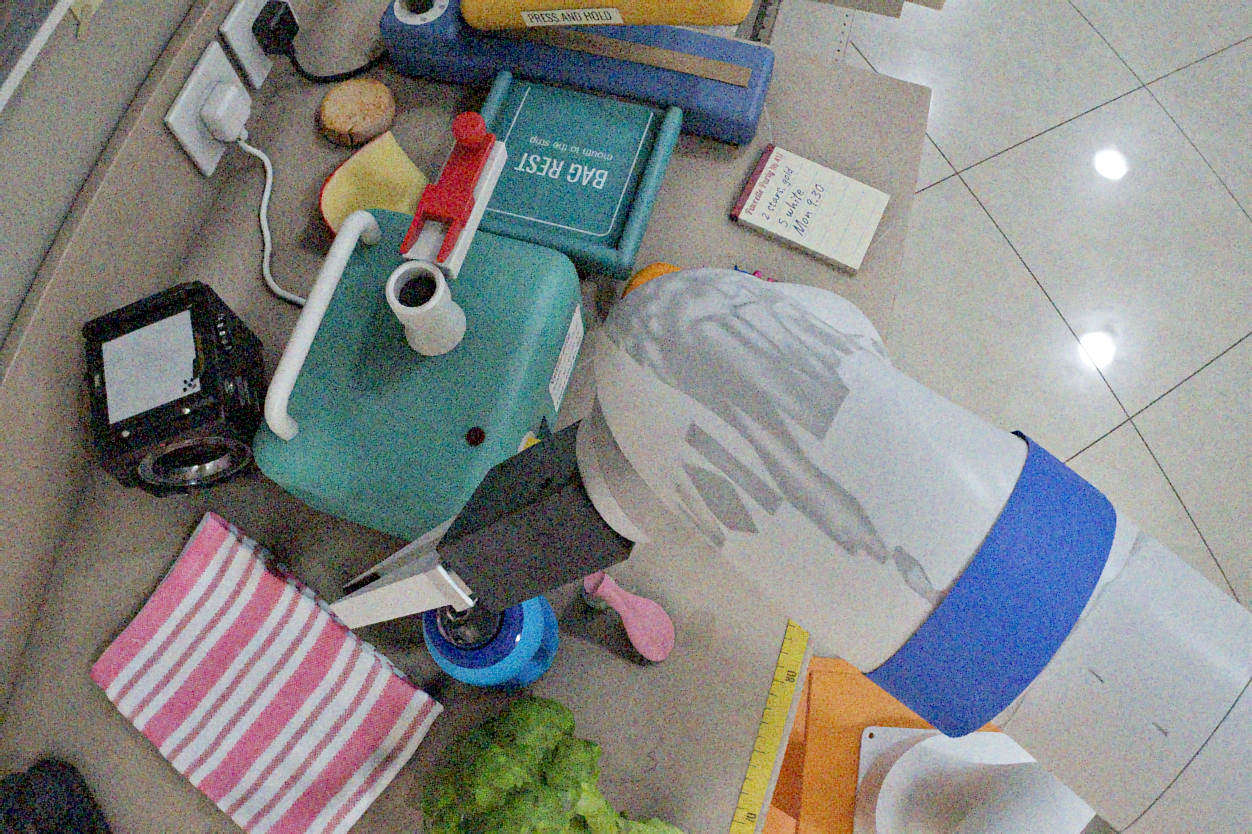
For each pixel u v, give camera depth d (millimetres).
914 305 1687
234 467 654
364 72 797
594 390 690
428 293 530
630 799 597
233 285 731
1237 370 1626
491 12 692
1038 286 1694
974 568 221
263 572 627
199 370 581
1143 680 226
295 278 730
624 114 713
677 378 277
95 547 663
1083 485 245
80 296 618
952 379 1639
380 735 603
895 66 1869
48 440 621
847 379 250
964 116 1824
